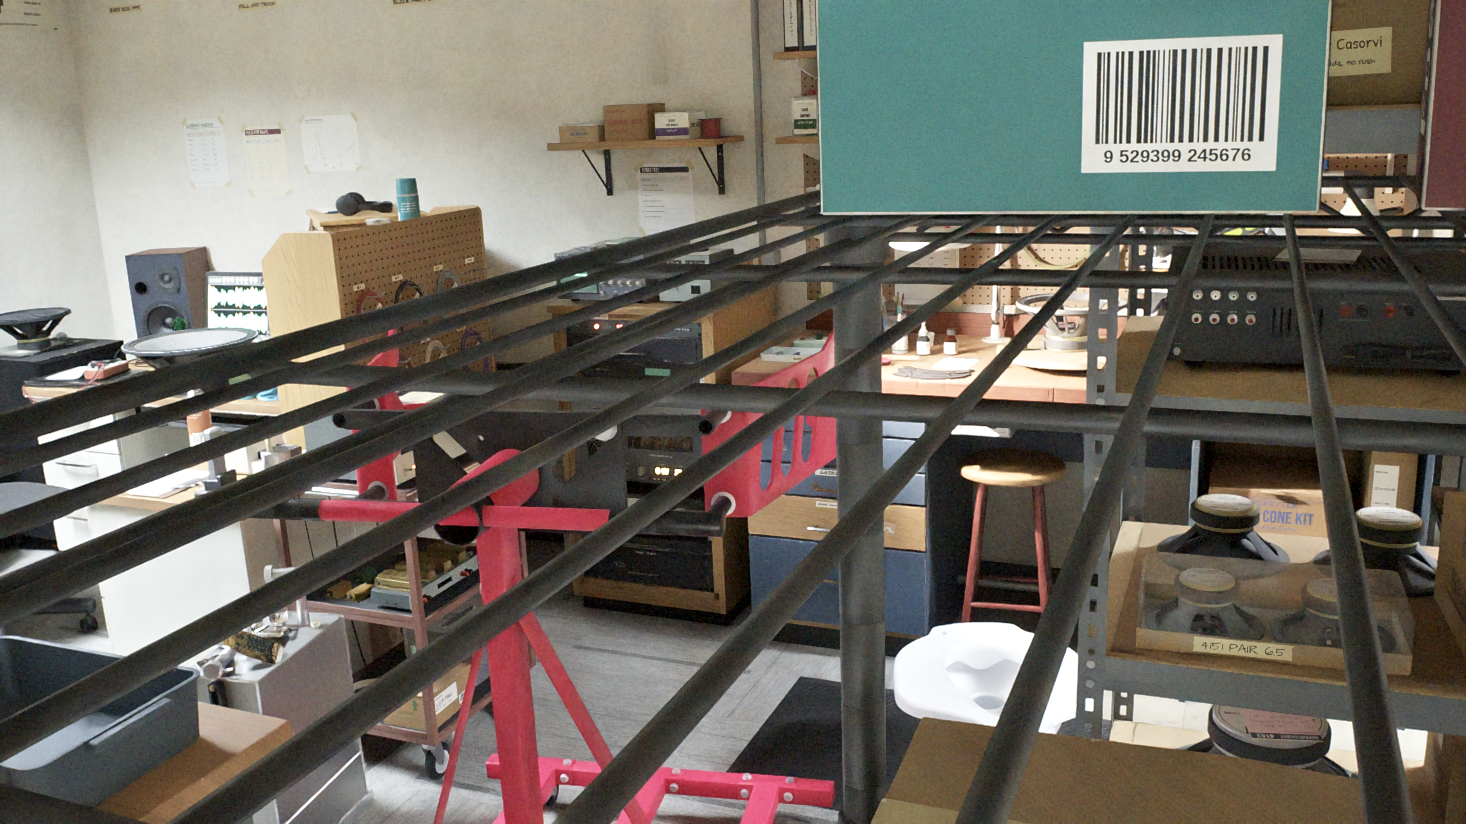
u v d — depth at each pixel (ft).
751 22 13.537
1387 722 0.294
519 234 15.489
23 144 16.961
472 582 10.944
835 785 10.344
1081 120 1.393
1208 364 5.884
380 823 10.064
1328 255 5.960
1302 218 1.425
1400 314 5.417
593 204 14.996
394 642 12.543
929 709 9.194
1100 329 12.932
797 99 12.996
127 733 5.181
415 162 15.817
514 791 6.999
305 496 11.139
